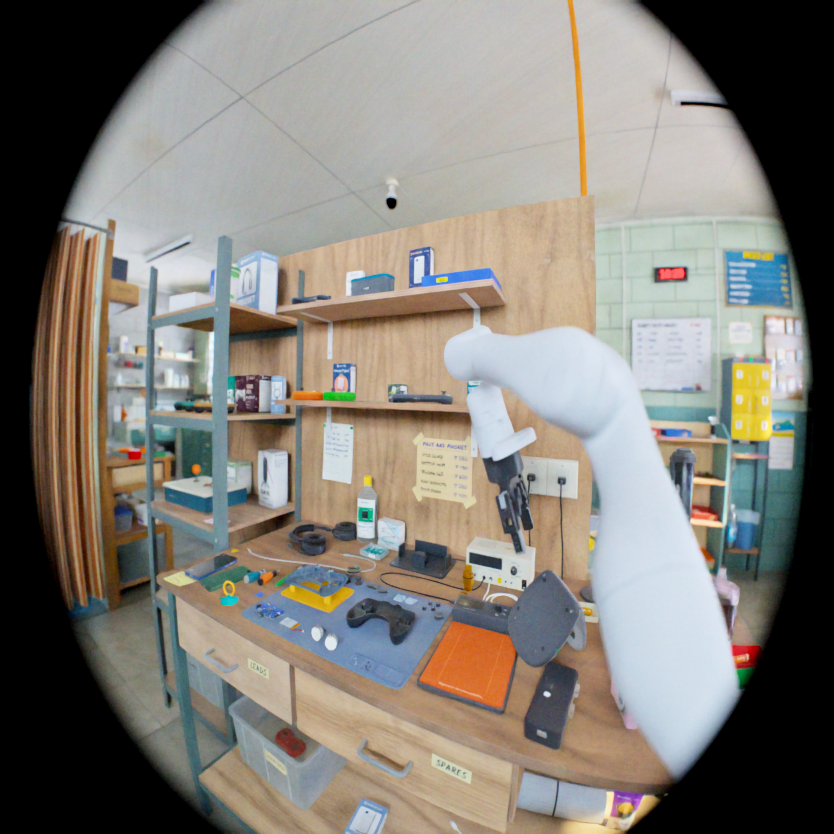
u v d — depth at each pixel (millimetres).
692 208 2855
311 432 1463
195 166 2560
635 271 3142
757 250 2647
